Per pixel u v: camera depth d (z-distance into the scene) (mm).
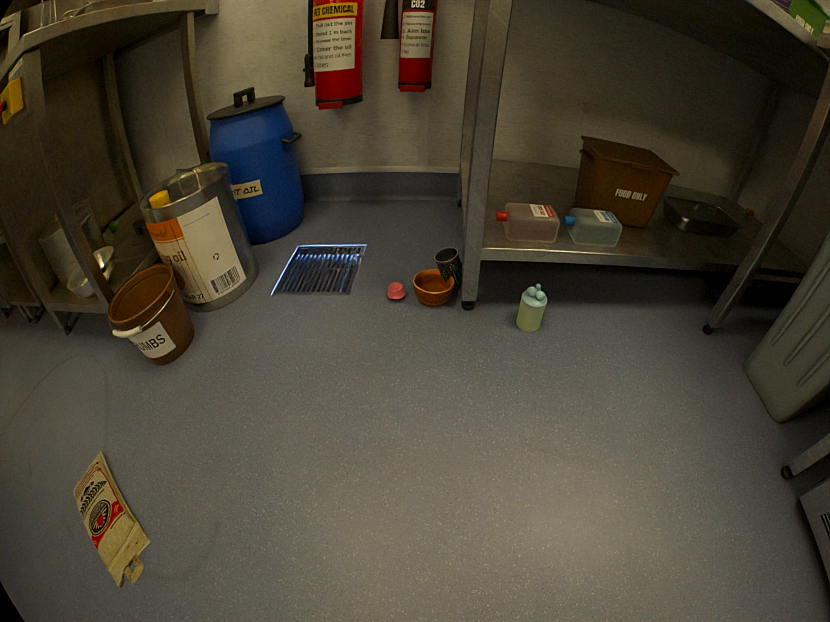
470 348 783
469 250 742
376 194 1271
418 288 822
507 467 579
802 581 367
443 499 518
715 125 1201
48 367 370
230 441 497
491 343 803
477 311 878
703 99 1116
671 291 1072
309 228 1075
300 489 474
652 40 948
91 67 355
